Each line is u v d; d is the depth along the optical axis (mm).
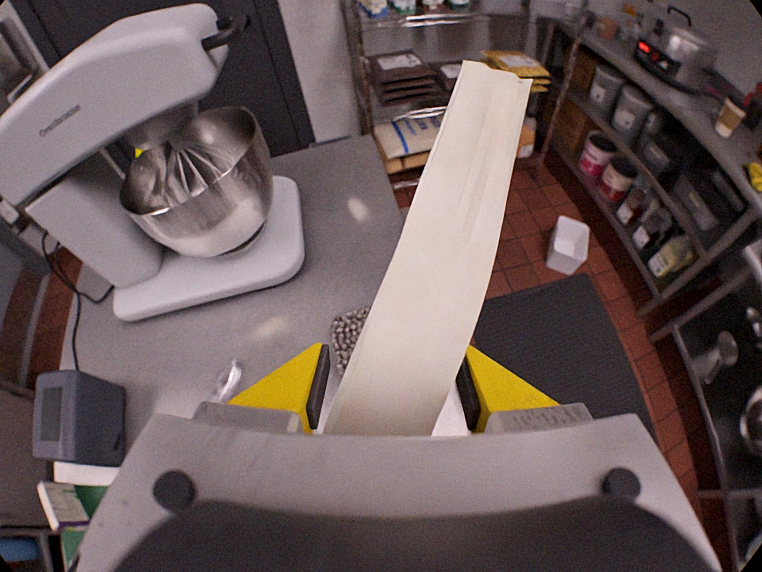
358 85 1510
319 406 81
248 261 469
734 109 528
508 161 92
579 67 1276
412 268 87
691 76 681
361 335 83
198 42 215
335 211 549
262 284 463
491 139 94
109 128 237
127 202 354
